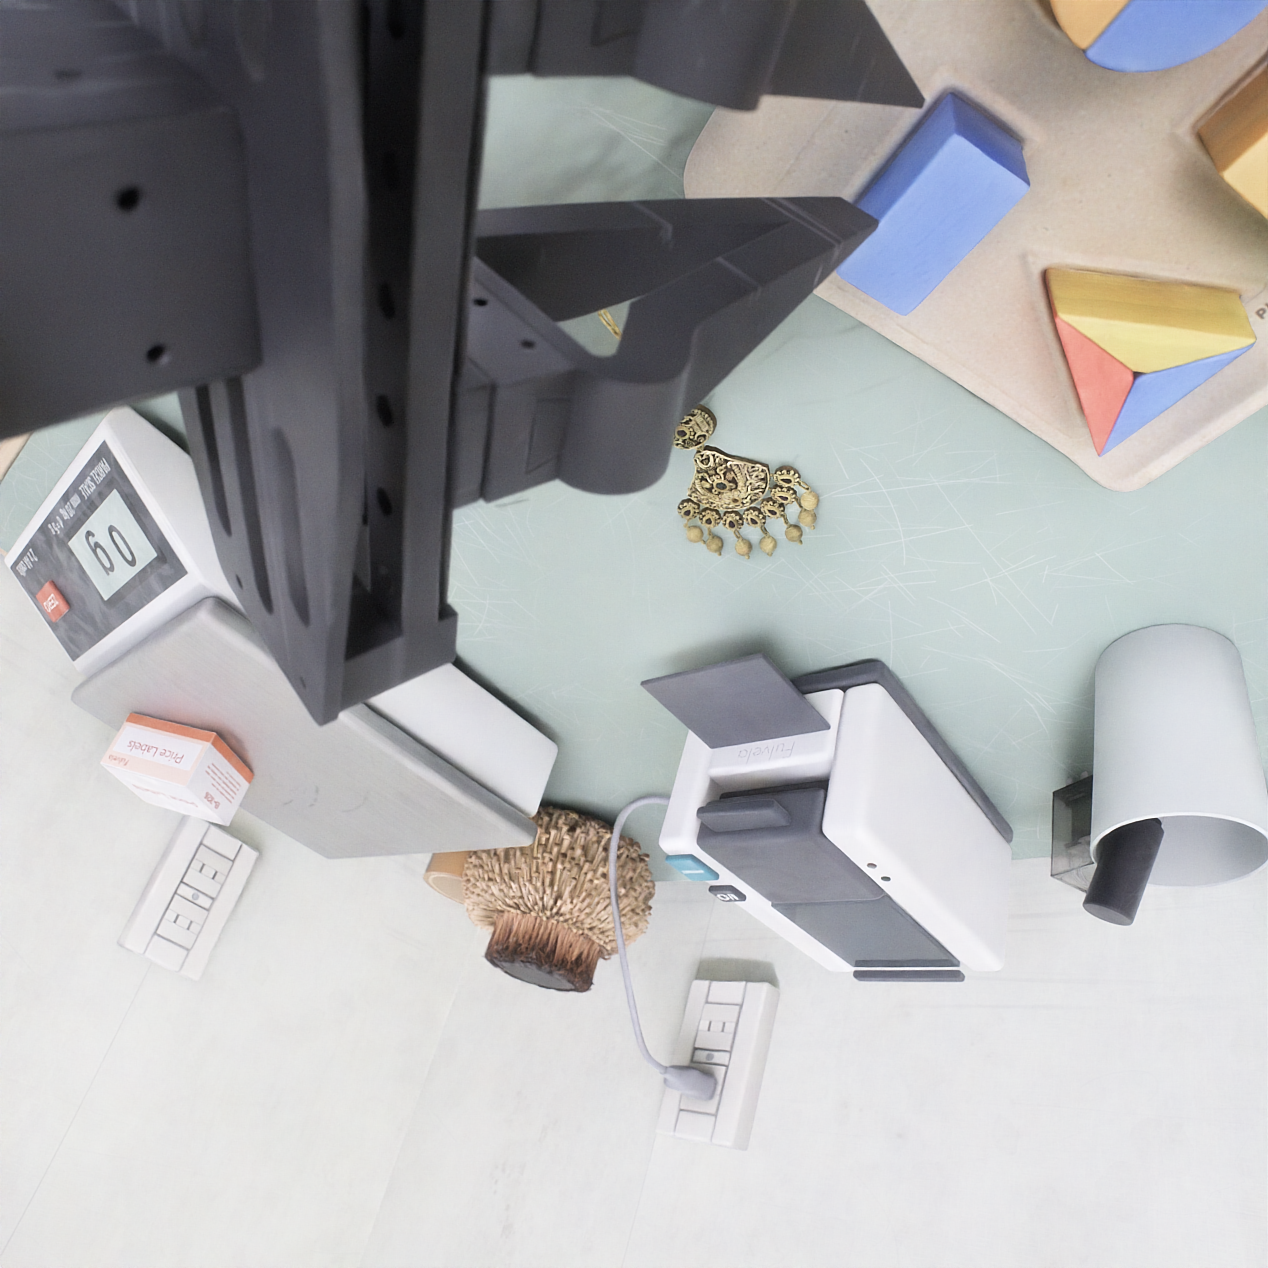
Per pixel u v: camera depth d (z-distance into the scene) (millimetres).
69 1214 572
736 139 235
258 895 743
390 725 479
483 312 118
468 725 527
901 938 502
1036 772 479
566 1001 771
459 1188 710
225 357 88
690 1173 590
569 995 774
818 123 222
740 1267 524
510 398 109
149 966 658
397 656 134
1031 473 320
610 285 146
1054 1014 502
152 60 78
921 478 338
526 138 267
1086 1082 466
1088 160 214
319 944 775
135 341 80
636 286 147
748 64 84
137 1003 644
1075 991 502
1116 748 344
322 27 57
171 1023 660
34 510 548
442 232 88
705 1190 575
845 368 307
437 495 116
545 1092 720
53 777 635
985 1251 444
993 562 362
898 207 213
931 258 223
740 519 380
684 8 79
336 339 73
